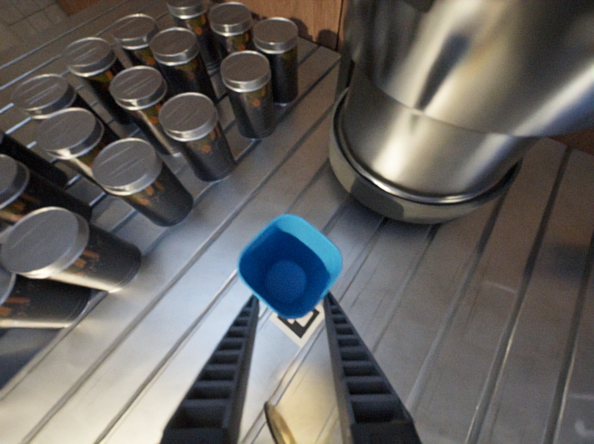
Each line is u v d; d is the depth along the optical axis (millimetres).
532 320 279
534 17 107
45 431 242
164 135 349
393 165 247
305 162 376
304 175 366
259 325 291
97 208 347
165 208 297
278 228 191
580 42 109
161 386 257
